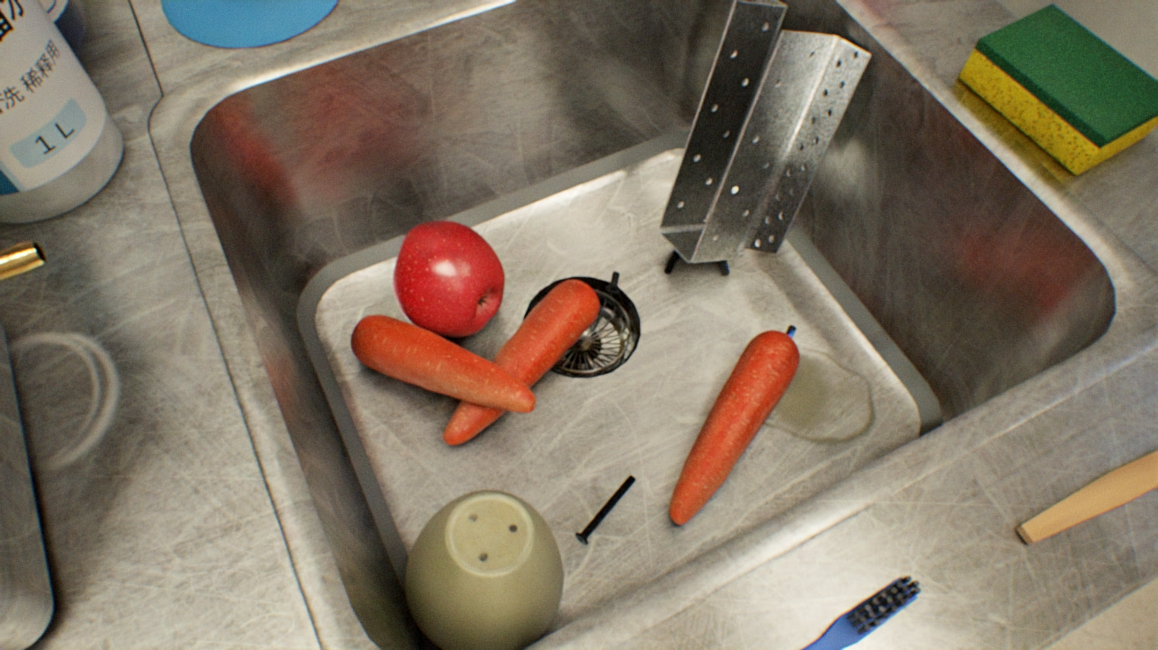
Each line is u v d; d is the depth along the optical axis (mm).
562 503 541
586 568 519
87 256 409
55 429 361
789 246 645
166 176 435
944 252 515
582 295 584
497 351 601
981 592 328
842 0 515
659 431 569
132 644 315
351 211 595
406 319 614
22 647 304
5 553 295
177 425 363
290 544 334
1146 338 387
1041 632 320
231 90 472
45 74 373
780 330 611
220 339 384
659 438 566
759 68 577
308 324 599
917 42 495
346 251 621
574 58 580
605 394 584
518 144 623
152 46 489
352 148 549
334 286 622
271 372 394
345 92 510
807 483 549
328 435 520
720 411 541
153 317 391
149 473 351
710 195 635
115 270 405
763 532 338
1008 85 451
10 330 387
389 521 526
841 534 339
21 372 376
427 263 550
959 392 550
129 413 365
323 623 318
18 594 292
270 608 323
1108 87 435
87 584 327
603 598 509
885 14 508
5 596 285
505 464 555
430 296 552
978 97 472
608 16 564
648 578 515
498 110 585
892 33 497
